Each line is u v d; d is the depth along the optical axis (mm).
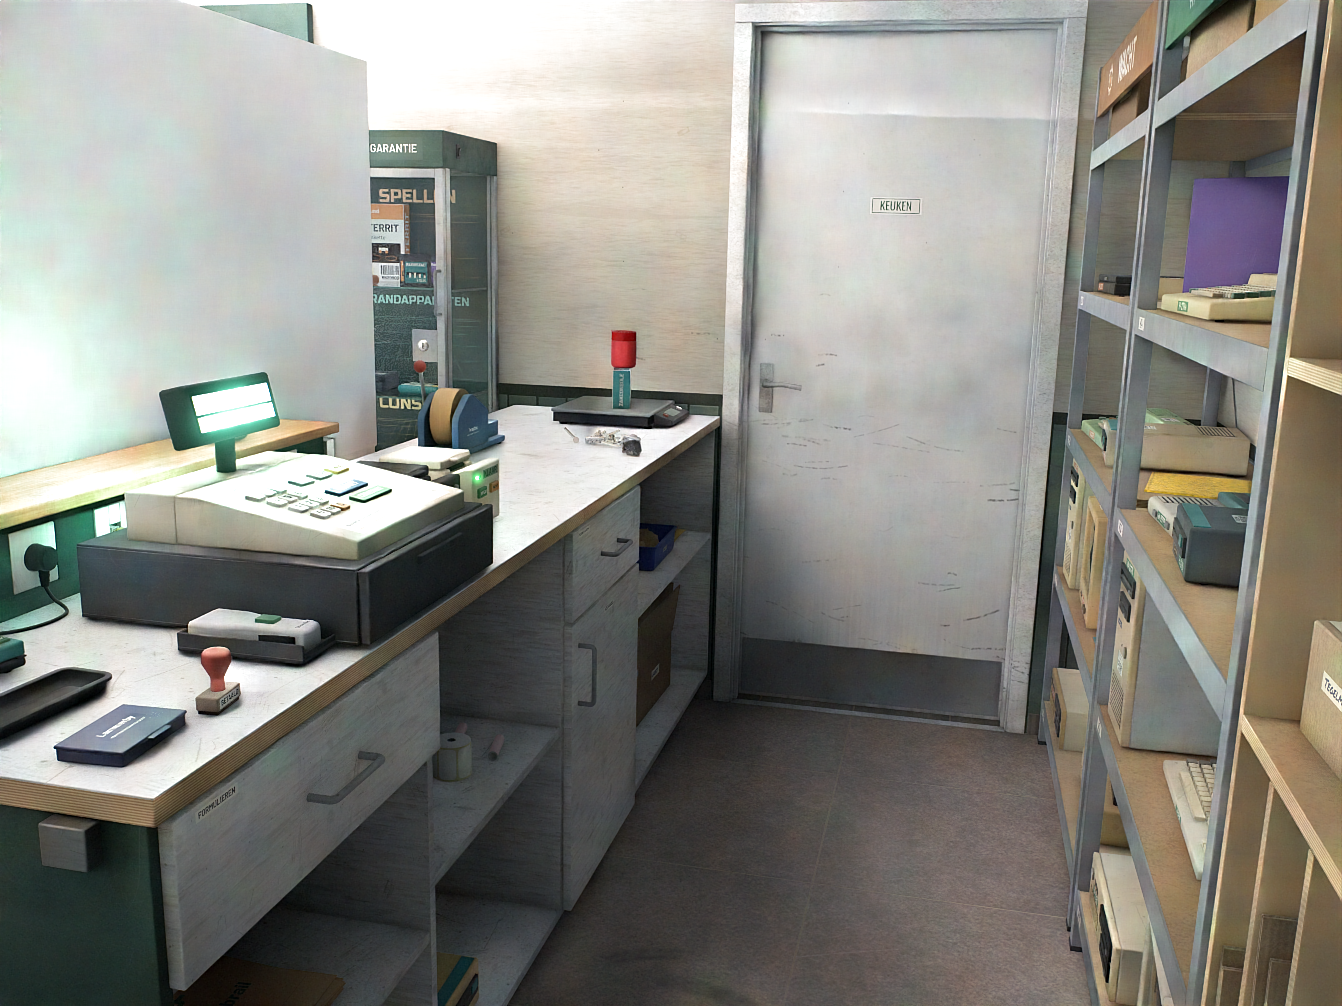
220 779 1180
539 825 2370
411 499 1711
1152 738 2138
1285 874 1148
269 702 1309
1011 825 3029
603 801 2594
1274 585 1231
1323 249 1160
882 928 2553
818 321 3577
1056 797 2961
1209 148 2789
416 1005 1793
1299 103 1210
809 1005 2285
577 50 3524
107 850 1107
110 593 1550
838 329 3568
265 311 2548
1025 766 3382
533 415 3545
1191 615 1612
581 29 3510
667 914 2586
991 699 3681
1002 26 3277
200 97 2279
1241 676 1306
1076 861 2523
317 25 3690
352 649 1485
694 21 3433
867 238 3498
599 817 2570
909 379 3550
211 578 1510
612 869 2768
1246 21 1696
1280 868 1148
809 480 3678
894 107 3410
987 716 3696
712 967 2399
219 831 1176
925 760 3406
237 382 1702
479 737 2261
